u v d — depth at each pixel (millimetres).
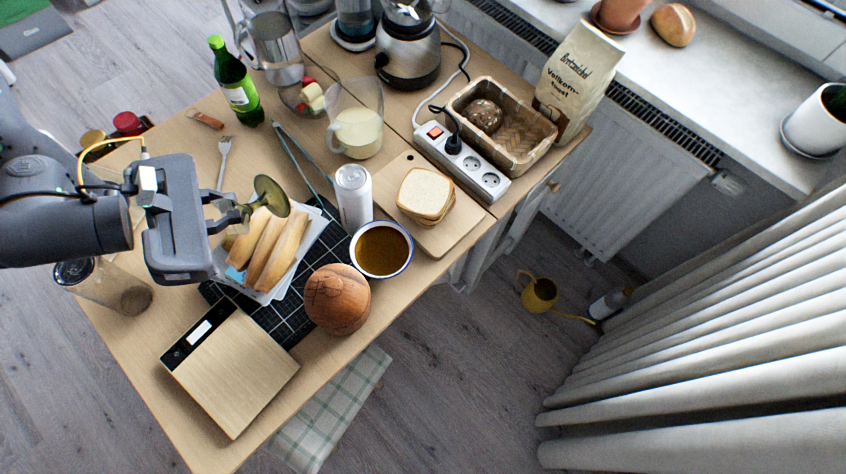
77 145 1829
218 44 785
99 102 1933
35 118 1881
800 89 926
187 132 973
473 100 1033
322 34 1125
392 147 976
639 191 1197
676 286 1109
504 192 918
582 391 1109
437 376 1477
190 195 601
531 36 1166
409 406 1432
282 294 796
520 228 1466
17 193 481
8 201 484
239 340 758
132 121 1213
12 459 1321
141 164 605
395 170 923
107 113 1908
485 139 909
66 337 1485
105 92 1960
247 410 711
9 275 1572
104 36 2112
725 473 570
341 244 866
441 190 850
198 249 563
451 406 1437
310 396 743
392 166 928
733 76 935
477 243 1215
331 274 683
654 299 1208
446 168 953
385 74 1017
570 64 844
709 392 598
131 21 2164
